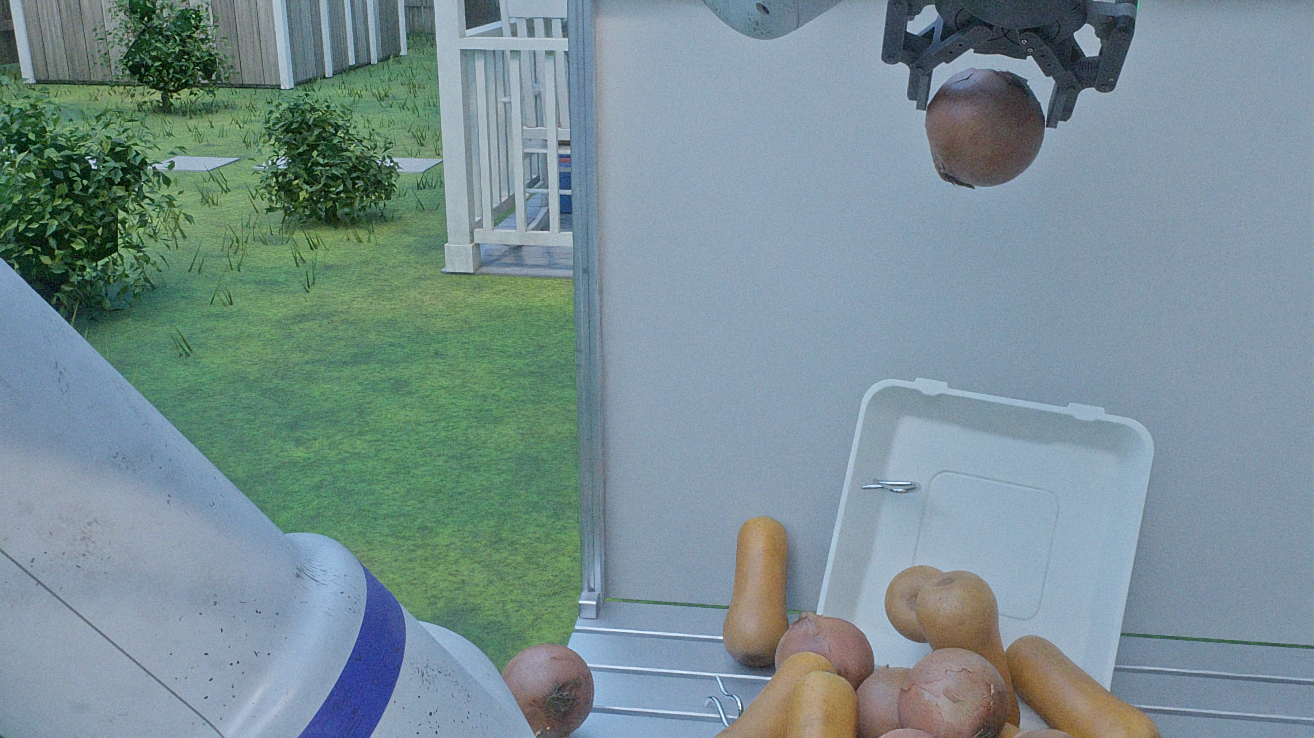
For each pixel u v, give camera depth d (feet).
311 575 1.720
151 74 29.915
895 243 3.463
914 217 3.432
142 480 1.517
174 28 29.268
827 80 3.342
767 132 3.408
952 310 3.504
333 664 1.626
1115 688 3.494
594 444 3.717
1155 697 3.453
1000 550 3.316
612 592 3.952
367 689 1.662
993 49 2.430
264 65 34.914
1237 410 3.491
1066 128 3.301
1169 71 3.220
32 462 1.411
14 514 1.398
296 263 17.262
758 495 3.773
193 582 1.540
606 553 3.908
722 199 3.487
